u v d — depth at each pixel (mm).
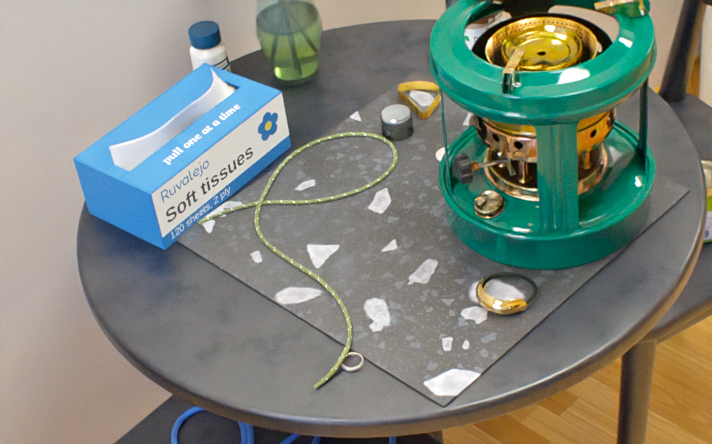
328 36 1831
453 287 1434
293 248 1510
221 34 1834
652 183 1449
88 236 1570
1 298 1739
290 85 1754
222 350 1406
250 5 1851
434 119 1660
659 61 2699
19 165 1678
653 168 1466
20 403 1832
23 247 1732
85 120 1724
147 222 1526
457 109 1670
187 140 1553
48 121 1684
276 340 1408
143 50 1748
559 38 1411
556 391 1337
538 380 1327
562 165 1358
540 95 1304
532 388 1323
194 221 1559
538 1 1479
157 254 1532
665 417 2243
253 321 1433
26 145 1674
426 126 1651
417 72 1739
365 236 1511
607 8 1376
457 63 1360
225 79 1638
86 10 1660
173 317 1452
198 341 1420
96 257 1540
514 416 2281
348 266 1477
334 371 1359
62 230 1767
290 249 1509
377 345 1383
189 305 1463
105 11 1681
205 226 1556
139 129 1581
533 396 1327
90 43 1683
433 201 1544
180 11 1767
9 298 1748
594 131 1427
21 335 1786
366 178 1588
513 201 1443
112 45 1709
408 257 1477
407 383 1339
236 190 1600
